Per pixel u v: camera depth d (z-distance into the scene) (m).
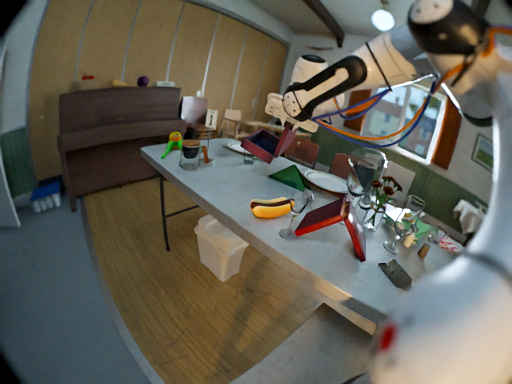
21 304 0.321
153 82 1.930
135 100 1.578
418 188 2.758
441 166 2.324
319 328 0.391
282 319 1.004
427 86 2.148
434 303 0.066
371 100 0.319
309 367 0.295
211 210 0.615
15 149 0.699
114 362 0.481
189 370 0.613
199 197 0.643
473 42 0.060
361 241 0.497
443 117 2.094
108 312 0.709
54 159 1.252
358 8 1.647
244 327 0.915
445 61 0.113
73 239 1.016
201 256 1.247
